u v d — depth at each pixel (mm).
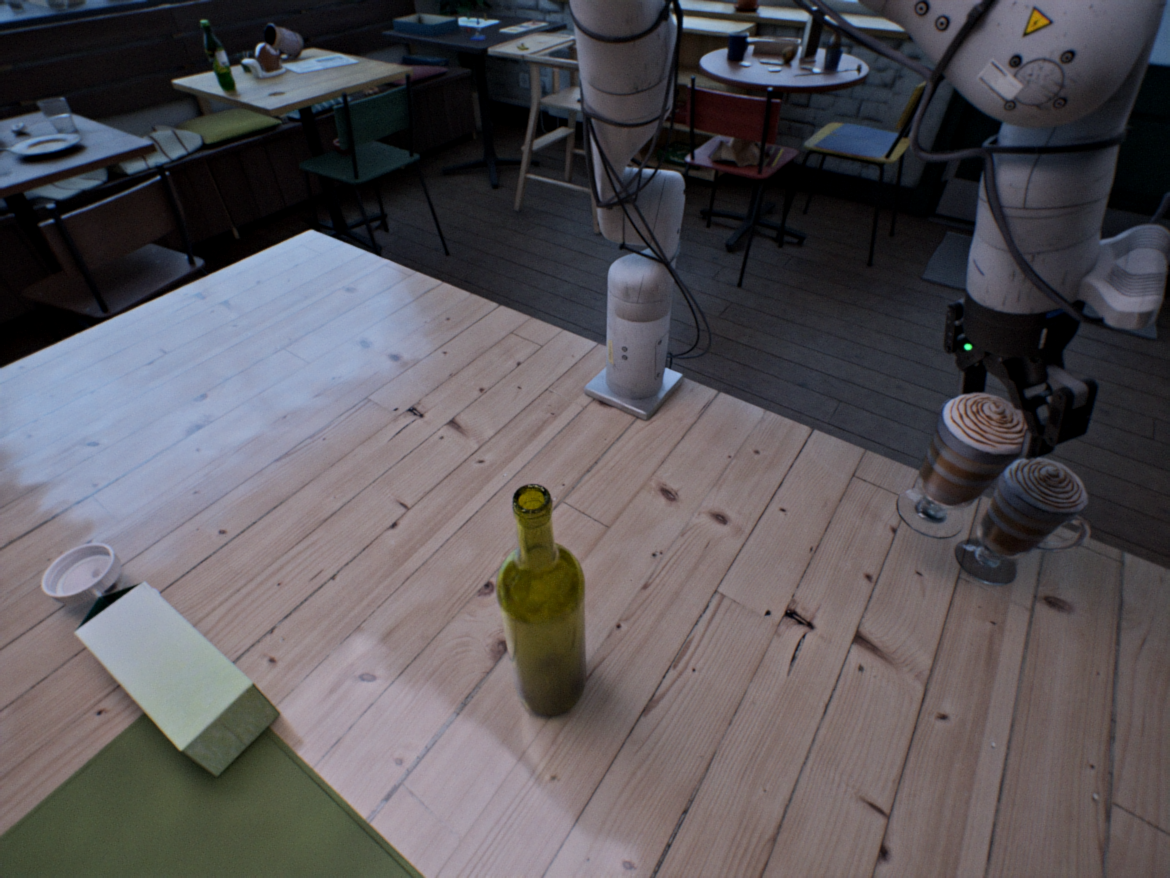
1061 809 540
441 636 669
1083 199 366
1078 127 365
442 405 953
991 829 530
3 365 2329
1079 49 298
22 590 719
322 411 947
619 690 623
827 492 812
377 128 2408
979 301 448
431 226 3162
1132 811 538
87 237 1625
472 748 584
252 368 1030
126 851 526
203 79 2505
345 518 791
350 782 564
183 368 1033
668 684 627
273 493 825
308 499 816
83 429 924
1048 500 609
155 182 1736
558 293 2658
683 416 926
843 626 671
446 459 867
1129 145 2564
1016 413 545
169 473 855
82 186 2484
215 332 1111
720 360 2288
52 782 568
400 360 1040
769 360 2285
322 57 2741
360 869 514
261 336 1099
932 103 2873
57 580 686
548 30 3174
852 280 2703
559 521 783
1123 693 614
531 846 526
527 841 528
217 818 543
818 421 2035
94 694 628
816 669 636
